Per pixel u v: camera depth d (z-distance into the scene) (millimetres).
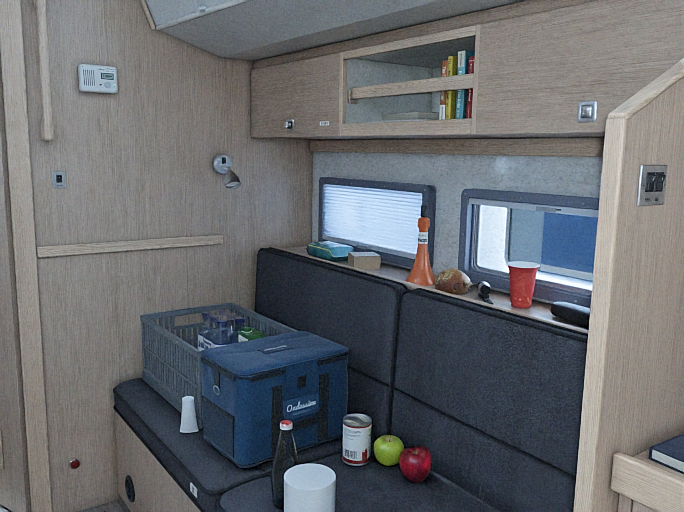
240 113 2339
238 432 1586
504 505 1461
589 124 1225
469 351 1539
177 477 1702
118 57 2063
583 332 1360
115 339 2190
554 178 1626
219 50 2178
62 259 2052
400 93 1713
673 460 853
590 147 1515
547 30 1285
